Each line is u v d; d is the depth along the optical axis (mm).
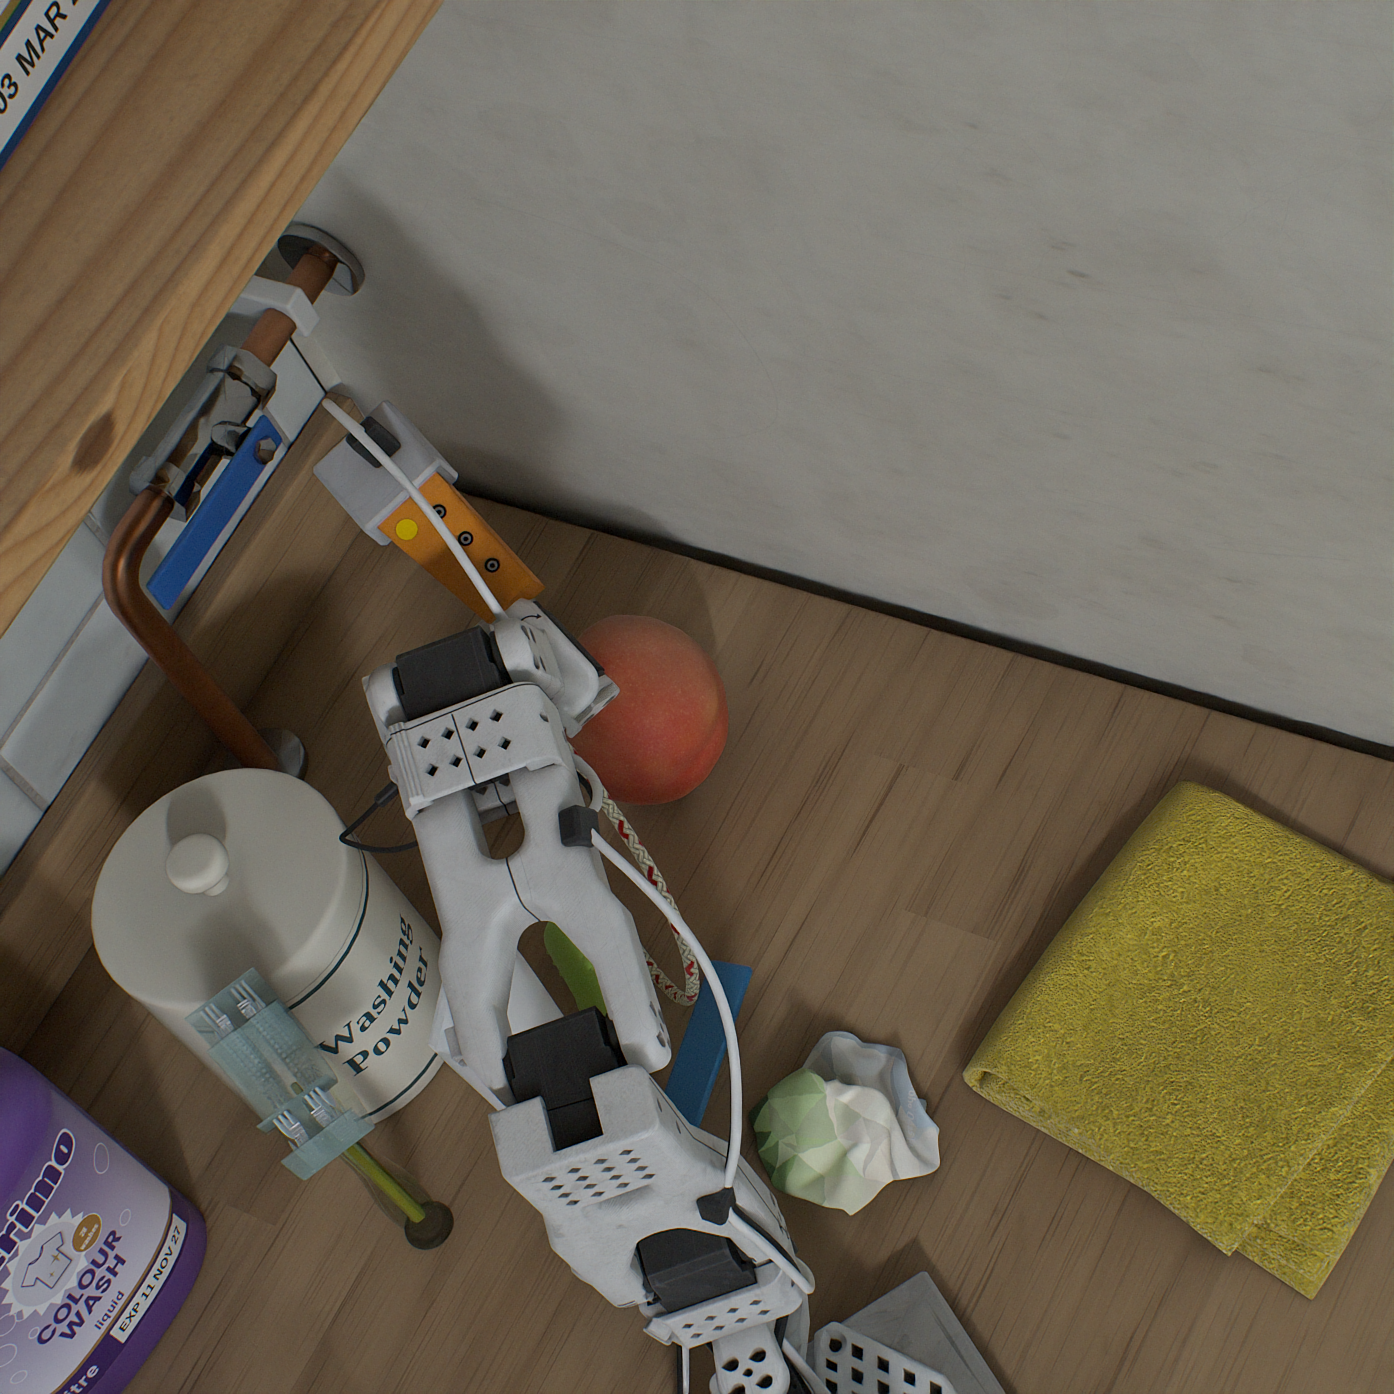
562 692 963
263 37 887
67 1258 1081
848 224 1009
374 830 1255
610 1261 923
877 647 1234
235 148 864
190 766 1287
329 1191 1167
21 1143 1040
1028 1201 1083
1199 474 1043
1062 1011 1103
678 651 1174
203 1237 1163
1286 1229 1040
